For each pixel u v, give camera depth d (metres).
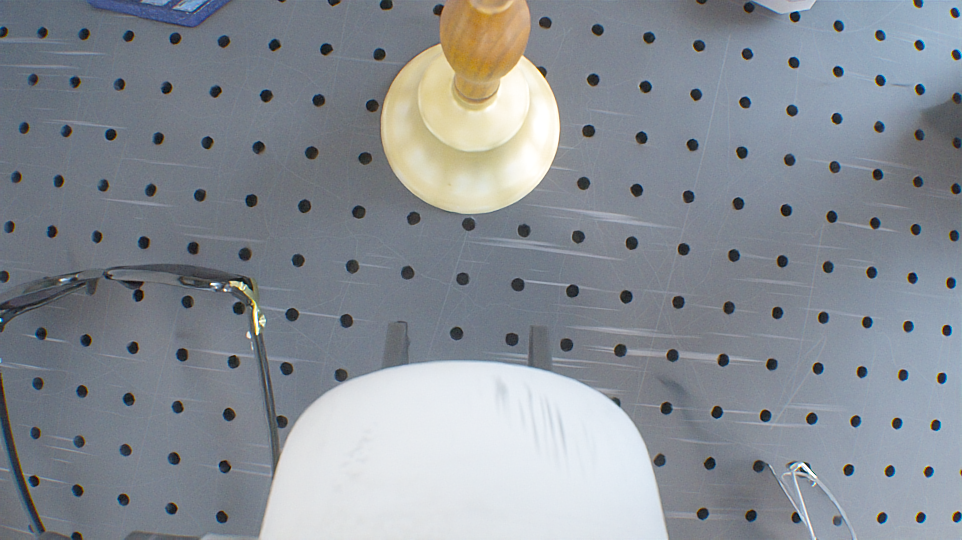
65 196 0.318
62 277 0.271
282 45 0.324
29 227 0.317
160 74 0.321
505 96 0.268
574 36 0.329
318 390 0.320
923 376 0.331
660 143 0.329
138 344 0.317
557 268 0.326
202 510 0.316
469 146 0.272
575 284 0.326
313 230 0.322
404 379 0.128
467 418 0.118
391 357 0.152
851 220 0.332
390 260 0.323
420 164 0.308
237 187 0.321
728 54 0.332
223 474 0.317
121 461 0.315
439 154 0.291
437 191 0.315
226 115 0.322
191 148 0.321
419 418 0.118
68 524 0.313
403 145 0.311
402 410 0.120
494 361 0.323
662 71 0.330
